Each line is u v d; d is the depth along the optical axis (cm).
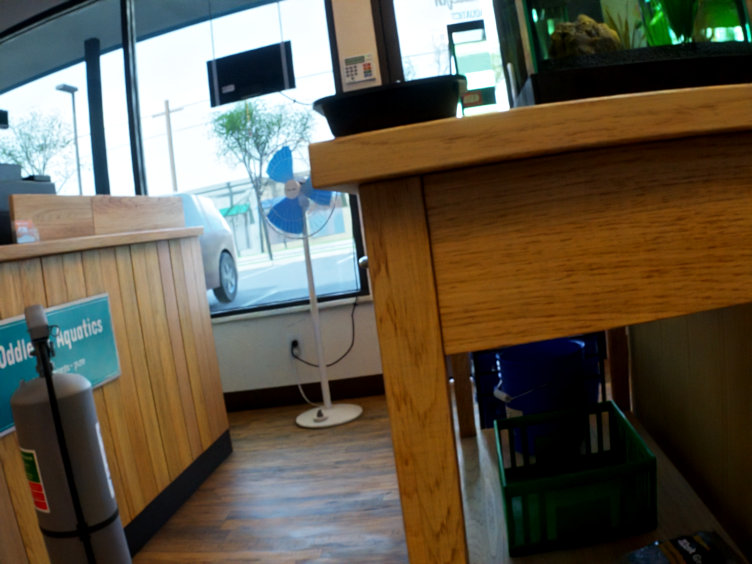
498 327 52.0
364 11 331.9
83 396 124.9
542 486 116.7
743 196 48.8
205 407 261.2
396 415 52.9
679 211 49.6
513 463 157.0
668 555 95.8
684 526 112.7
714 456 119.3
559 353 184.1
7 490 130.6
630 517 121.7
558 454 155.5
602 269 50.7
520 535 125.8
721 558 90.4
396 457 53.2
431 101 48.9
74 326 172.1
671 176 49.4
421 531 53.5
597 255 50.6
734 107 45.0
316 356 349.5
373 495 215.5
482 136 47.5
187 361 250.2
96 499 123.7
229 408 357.2
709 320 118.4
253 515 211.0
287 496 224.8
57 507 118.5
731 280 49.5
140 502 195.1
